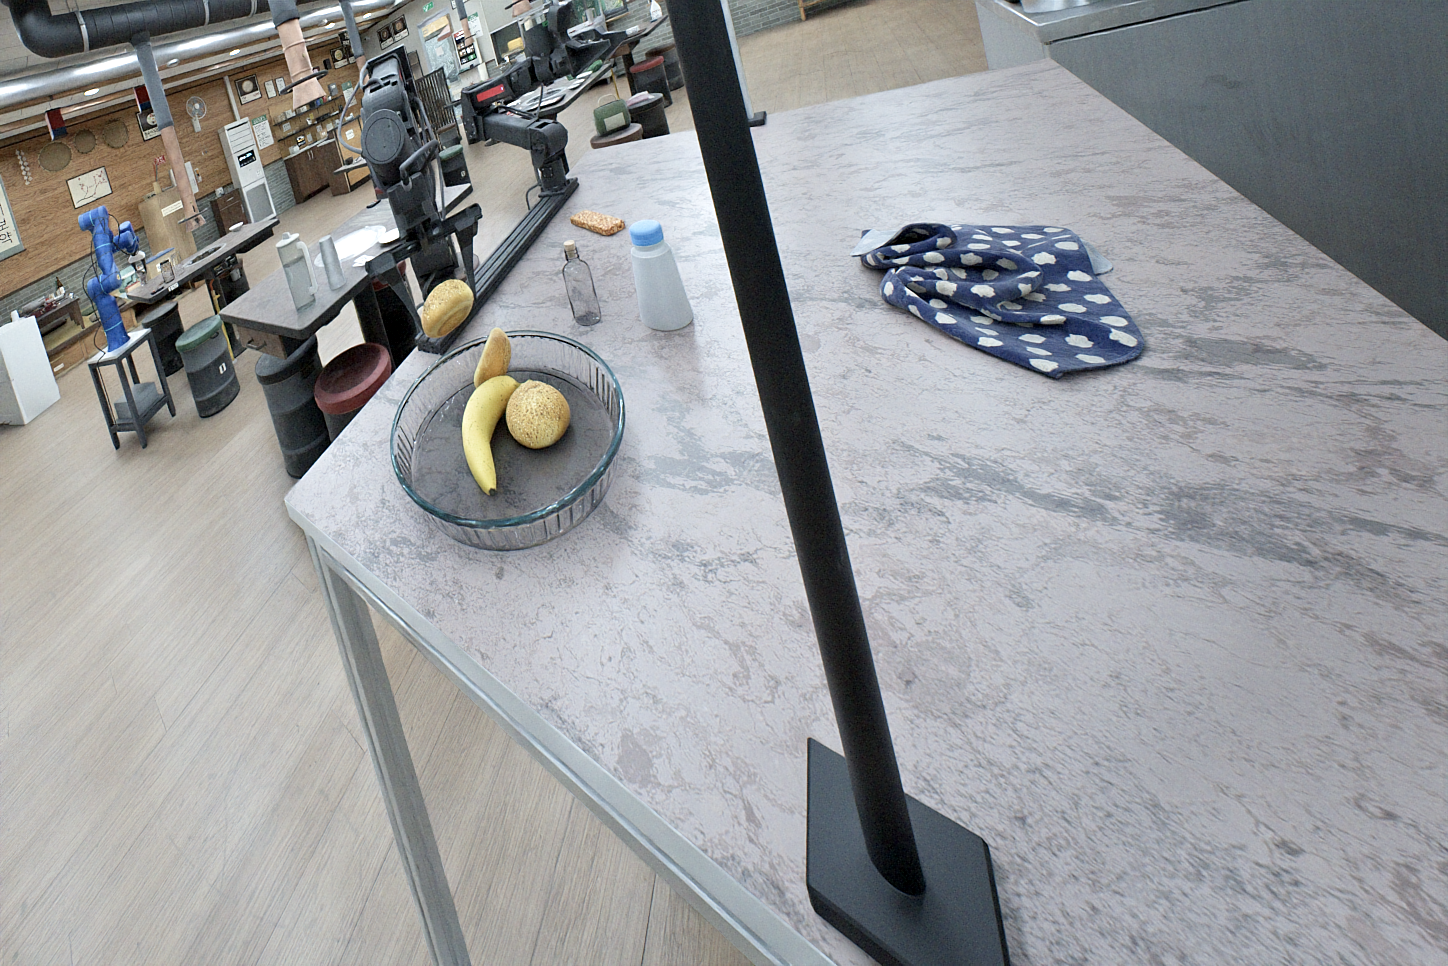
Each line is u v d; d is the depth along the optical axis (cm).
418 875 59.3
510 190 457.2
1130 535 27.2
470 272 55.4
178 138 853.8
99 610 187.3
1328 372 29.9
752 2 627.7
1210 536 26.0
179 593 177.9
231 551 186.0
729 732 26.9
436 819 96.1
